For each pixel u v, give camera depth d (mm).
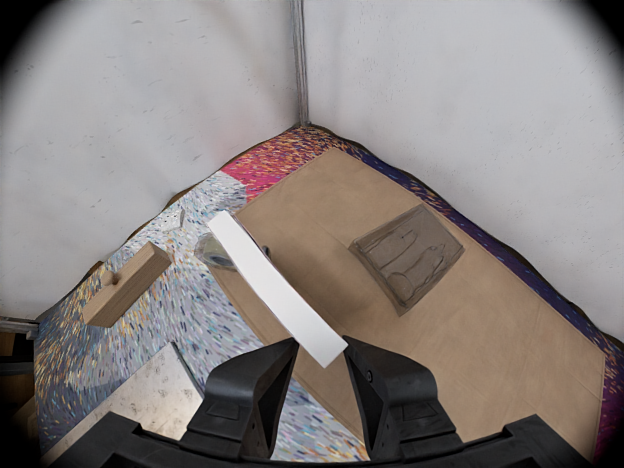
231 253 131
